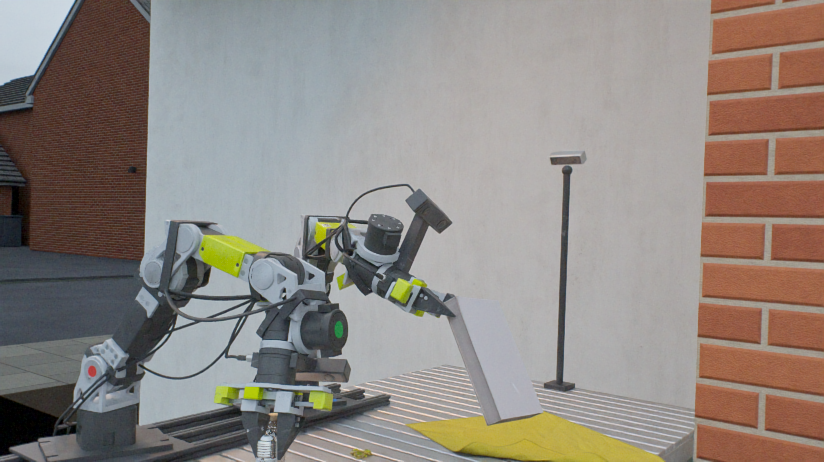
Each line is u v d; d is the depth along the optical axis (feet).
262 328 3.268
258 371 3.217
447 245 8.141
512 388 3.428
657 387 6.665
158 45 11.714
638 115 6.803
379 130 8.785
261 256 3.256
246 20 10.357
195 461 3.896
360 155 8.973
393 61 8.660
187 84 11.219
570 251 7.213
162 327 3.706
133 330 3.572
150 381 11.752
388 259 3.646
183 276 3.484
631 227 6.831
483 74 7.870
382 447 4.191
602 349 6.996
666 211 6.631
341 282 3.832
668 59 6.637
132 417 3.734
